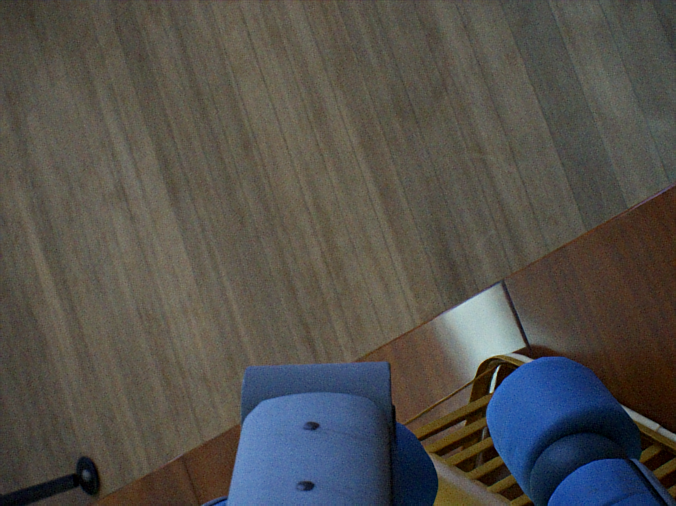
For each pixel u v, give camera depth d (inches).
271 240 74.75
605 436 9.45
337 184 69.58
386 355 23.49
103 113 86.96
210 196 78.76
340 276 70.53
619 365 19.44
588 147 56.34
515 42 58.61
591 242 19.52
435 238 64.50
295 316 74.10
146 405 88.34
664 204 18.39
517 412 9.73
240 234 76.98
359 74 66.95
